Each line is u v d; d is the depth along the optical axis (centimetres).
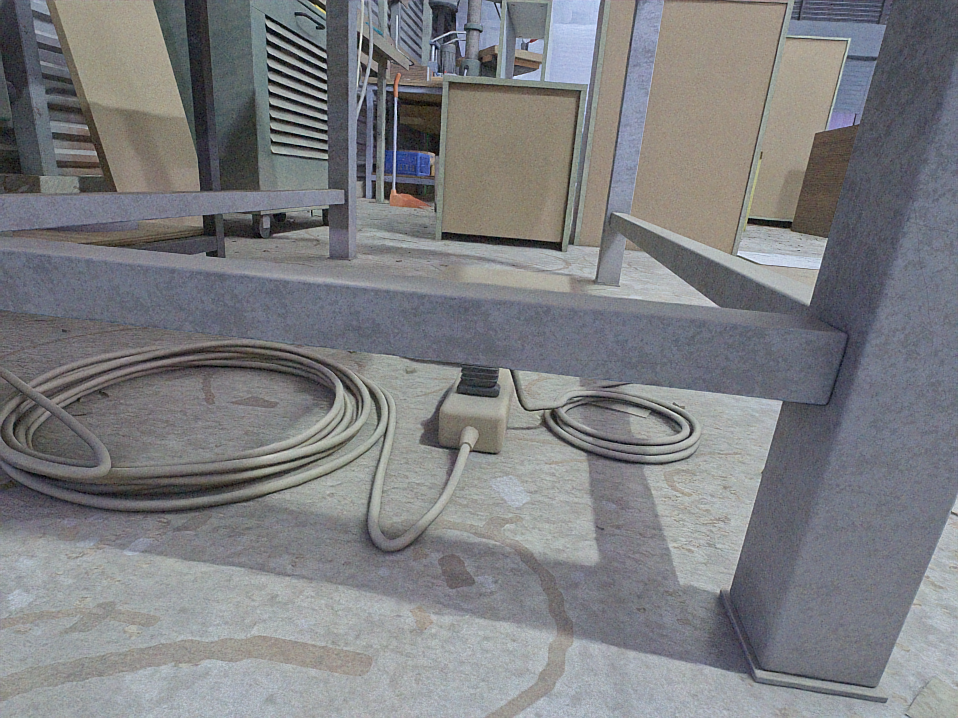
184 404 46.6
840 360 20.4
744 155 182.4
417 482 37.5
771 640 23.6
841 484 20.9
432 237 188.7
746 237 319.5
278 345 55.5
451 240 184.2
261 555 29.4
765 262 185.3
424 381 56.1
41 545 28.8
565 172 170.1
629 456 42.4
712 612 27.8
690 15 172.2
